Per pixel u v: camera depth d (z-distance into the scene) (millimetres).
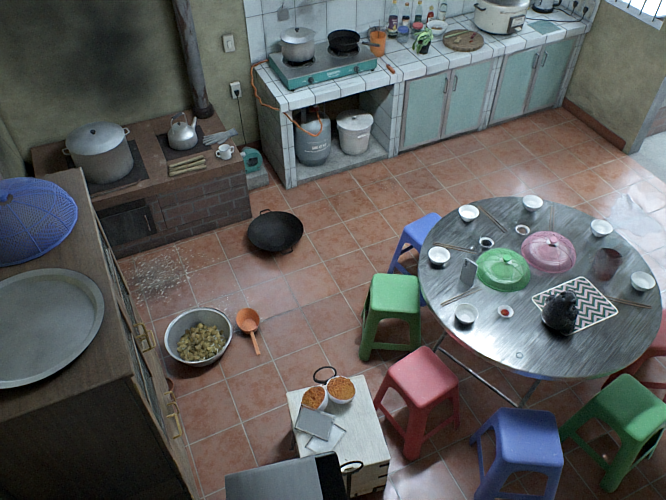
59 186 2091
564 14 4788
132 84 3987
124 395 1649
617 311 2751
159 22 3783
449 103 4609
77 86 3835
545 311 2636
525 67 4707
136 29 3751
